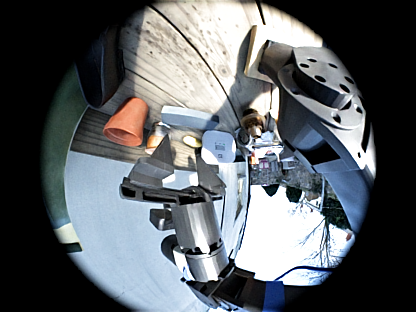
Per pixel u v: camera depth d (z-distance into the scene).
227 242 1.086
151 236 0.212
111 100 0.083
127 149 0.194
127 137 0.165
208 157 0.281
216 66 0.078
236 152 0.575
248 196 3.872
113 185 0.151
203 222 0.070
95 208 0.074
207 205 0.084
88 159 0.080
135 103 0.113
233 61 0.064
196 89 0.131
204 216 0.074
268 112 0.170
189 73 0.091
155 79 0.088
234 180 1.414
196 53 0.054
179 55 0.053
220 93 0.141
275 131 0.255
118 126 0.086
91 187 0.080
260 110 0.172
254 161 0.386
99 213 0.080
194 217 0.071
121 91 0.078
